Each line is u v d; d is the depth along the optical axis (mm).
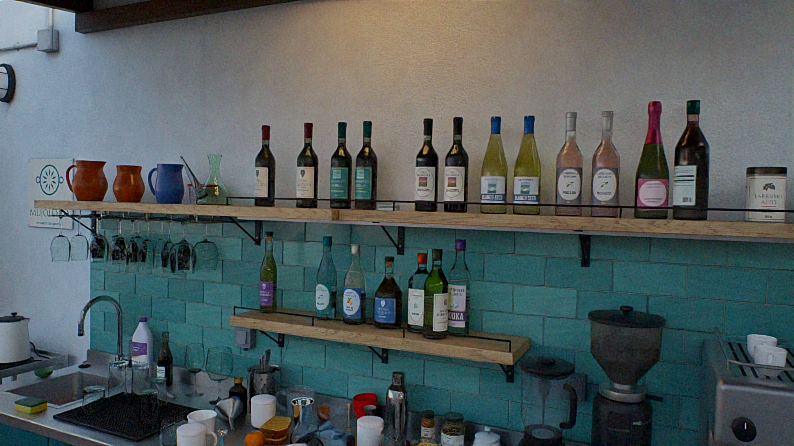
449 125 1949
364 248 2082
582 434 1777
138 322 2571
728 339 1605
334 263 2136
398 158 2031
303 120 2193
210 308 2392
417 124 1998
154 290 2524
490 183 1732
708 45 1619
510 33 1855
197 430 1702
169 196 2252
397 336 1803
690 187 1477
